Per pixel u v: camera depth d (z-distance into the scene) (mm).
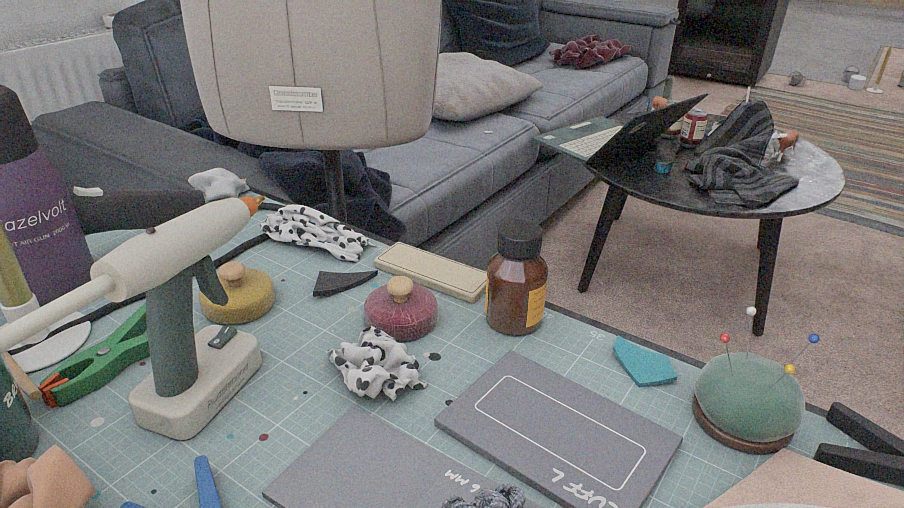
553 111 2003
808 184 1642
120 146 1296
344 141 755
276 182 1132
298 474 419
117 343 514
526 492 416
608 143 1643
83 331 544
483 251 1794
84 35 1558
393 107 742
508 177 1830
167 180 1193
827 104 3423
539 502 409
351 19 681
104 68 1614
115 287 382
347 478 416
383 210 1279
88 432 455
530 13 2458
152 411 439
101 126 1389
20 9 1496
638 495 406
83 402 479
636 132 1688
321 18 678
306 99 721
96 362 493
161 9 1461
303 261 651
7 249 486
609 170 1701
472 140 1785
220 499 408
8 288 496
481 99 1841
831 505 395
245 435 454
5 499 380
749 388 439
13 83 1452
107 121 1416
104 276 378
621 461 428
